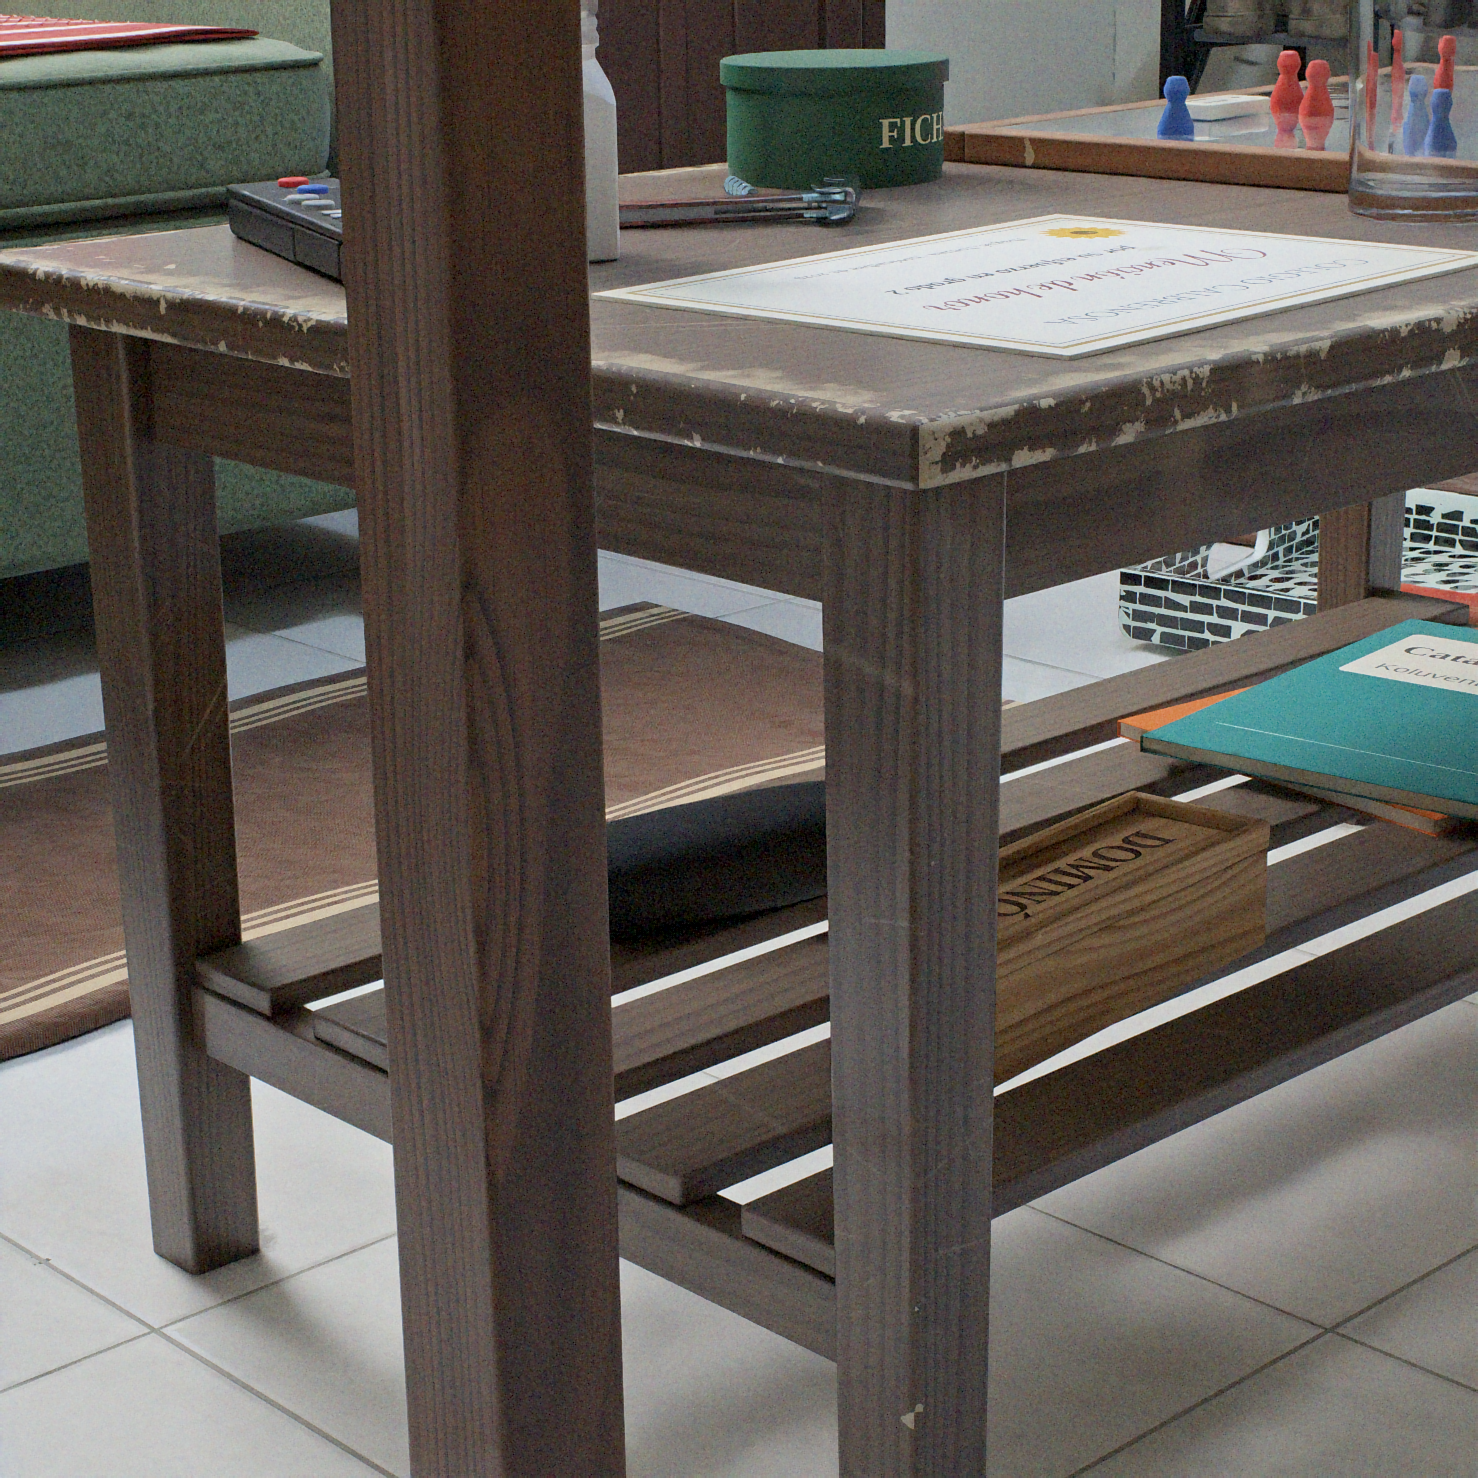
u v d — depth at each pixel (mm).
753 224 1191
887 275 1040
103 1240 1278
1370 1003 1139
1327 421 986
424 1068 779
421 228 704
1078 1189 1309
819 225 1185
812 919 1261
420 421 720
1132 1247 1255
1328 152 1269
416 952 770
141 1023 1230
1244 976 1545
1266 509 973
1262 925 1196
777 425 837
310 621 2270
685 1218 1003
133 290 1066
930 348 906
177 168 2040
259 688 2095
